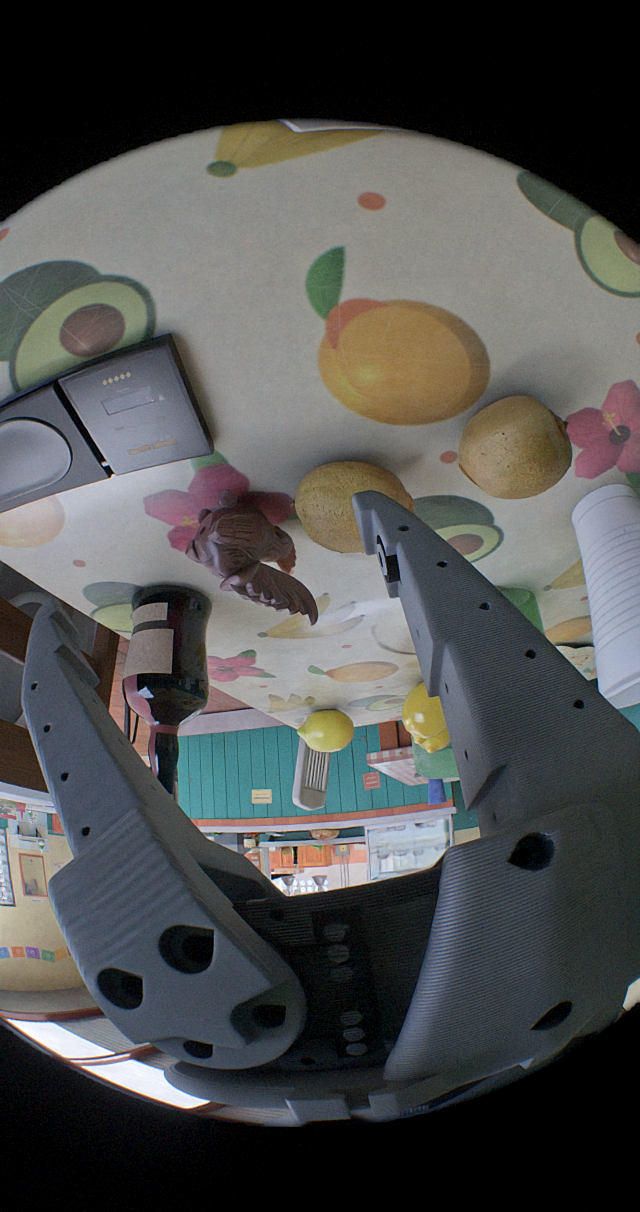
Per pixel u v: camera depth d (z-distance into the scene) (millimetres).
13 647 592
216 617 390
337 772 3205
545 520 285
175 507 259
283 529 287
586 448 218
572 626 464
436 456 233
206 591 350
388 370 181
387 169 82
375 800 3050
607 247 85
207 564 238
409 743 1334
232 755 3490
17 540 264
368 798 3071
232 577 237
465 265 125
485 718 55
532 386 183
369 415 206
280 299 145
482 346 165
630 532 228
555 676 56
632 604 214
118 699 3272
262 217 107
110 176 65
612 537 236
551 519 284
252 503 262
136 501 250
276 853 11213
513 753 51
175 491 246
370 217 108
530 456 176
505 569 345
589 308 130
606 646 230
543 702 54
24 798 940
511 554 325
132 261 116
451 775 1118
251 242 118
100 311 135
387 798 3030
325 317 155
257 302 146
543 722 53
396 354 172
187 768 3562
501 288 133
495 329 155
